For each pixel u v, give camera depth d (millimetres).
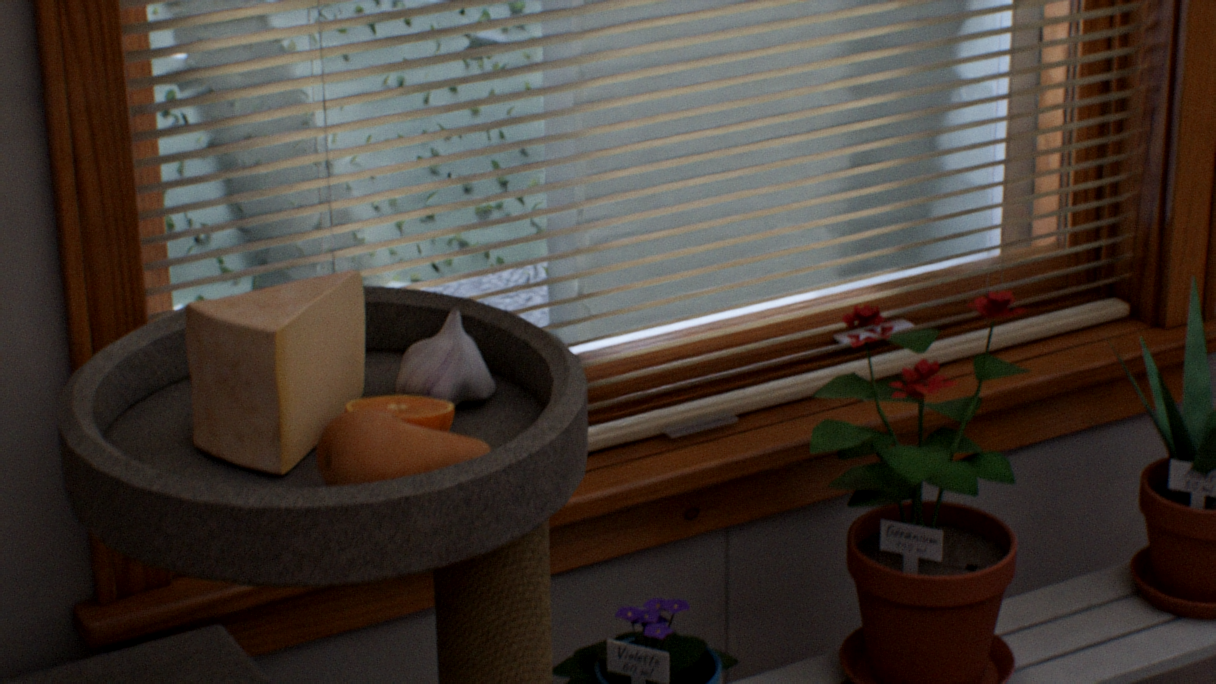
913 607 2178
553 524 2198
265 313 1684
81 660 2008
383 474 1611
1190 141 2448
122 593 2049
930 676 2215
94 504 1642
